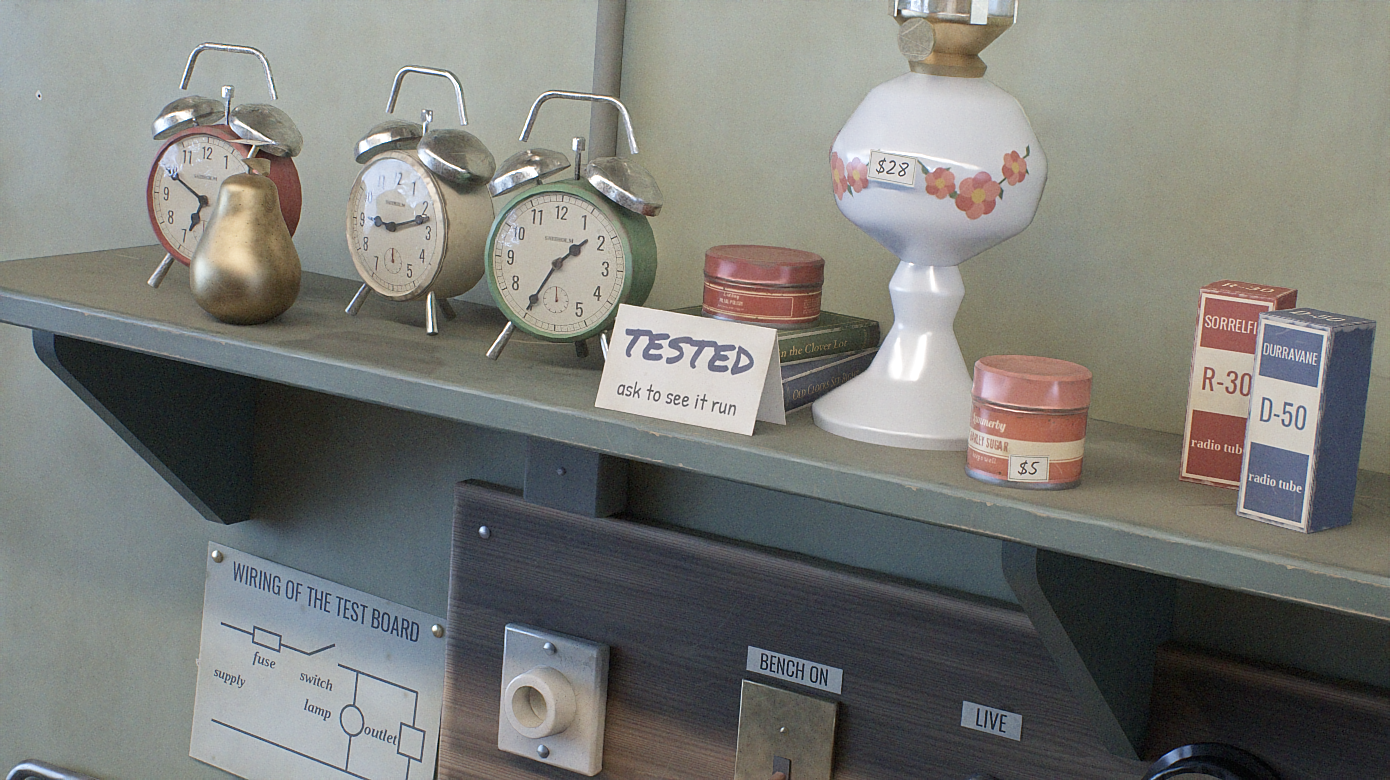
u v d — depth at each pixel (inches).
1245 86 58.95
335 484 75.07
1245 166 59.18
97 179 78.69
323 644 75.99
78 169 79.07
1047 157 61.79
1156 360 60.93
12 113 80.30
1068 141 61.45
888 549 65.45
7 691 83.65
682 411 57.89
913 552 65.07
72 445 80.67
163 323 65.03
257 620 77.29
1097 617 57.61
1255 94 58.85
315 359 62.37
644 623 68.70
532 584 70.56
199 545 78.28
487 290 71.25
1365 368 52.18
